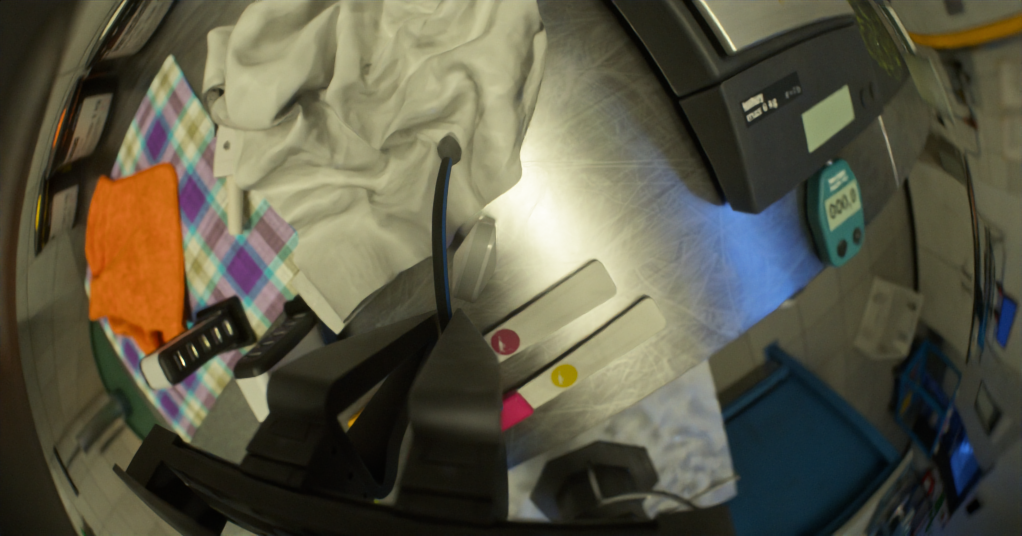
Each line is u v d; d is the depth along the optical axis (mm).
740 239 220
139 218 206
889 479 460
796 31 116
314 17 132
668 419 465
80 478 432
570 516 435
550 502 512
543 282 234
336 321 222
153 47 148
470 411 67
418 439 69
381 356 96
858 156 188
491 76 140
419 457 65
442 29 144
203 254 223
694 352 252
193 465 59
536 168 208
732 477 516
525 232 222
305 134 149
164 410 286
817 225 202
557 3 169
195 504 66
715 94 143
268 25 111
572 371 248
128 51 116
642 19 149
